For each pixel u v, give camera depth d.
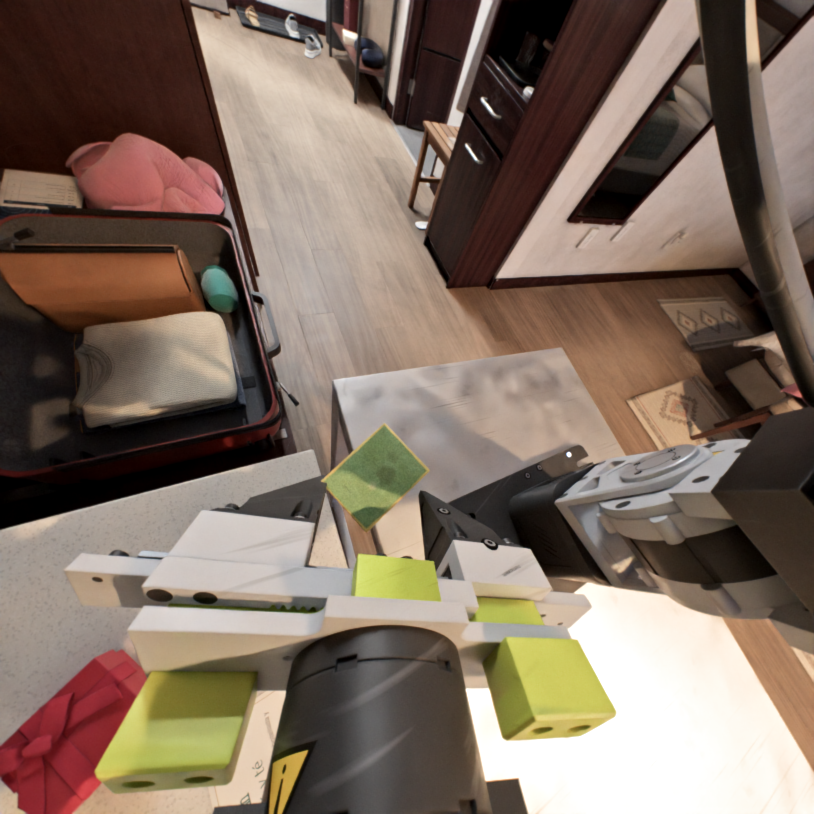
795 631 0.113
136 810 0.160
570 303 2.015
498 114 1.115
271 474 0.248
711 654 0.295
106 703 0.155
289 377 1.204
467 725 0.071
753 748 0.268
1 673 0.166
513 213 1.387
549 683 0.082
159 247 0.513
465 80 1.358
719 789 0.246
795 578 0.103
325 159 1.873
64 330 0.529
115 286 0.495
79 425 0.489
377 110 2.331
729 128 0.059
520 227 1.483
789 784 0.265
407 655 0.074
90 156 0.664
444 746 0.062
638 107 1.120
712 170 1.581
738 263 2.932
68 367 0.517
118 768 0.066
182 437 0.527
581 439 0.362
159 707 0.075
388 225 1.788
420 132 2.390
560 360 0.411
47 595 0.183
